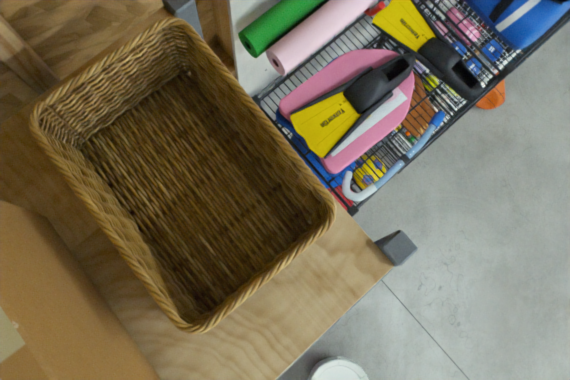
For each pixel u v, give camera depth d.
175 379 0.677
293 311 0.706
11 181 0.717
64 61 0.923
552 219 2.794
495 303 2.677
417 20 1.598
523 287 2.705
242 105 0.652
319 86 1.473
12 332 0.414
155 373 0.667
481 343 2.629
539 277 2.722
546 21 1.457
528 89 2.949
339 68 1.489
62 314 0.515
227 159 0.739
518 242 2.754
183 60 0.772
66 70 0.948
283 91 1.697
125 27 0.973
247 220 0.722
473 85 1.571
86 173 0.670
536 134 2.893
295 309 0.707
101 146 0.729
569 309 2.697
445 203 2.772
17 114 0.737
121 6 0.916
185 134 0.744
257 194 0.730
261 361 0.689
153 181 0.723
